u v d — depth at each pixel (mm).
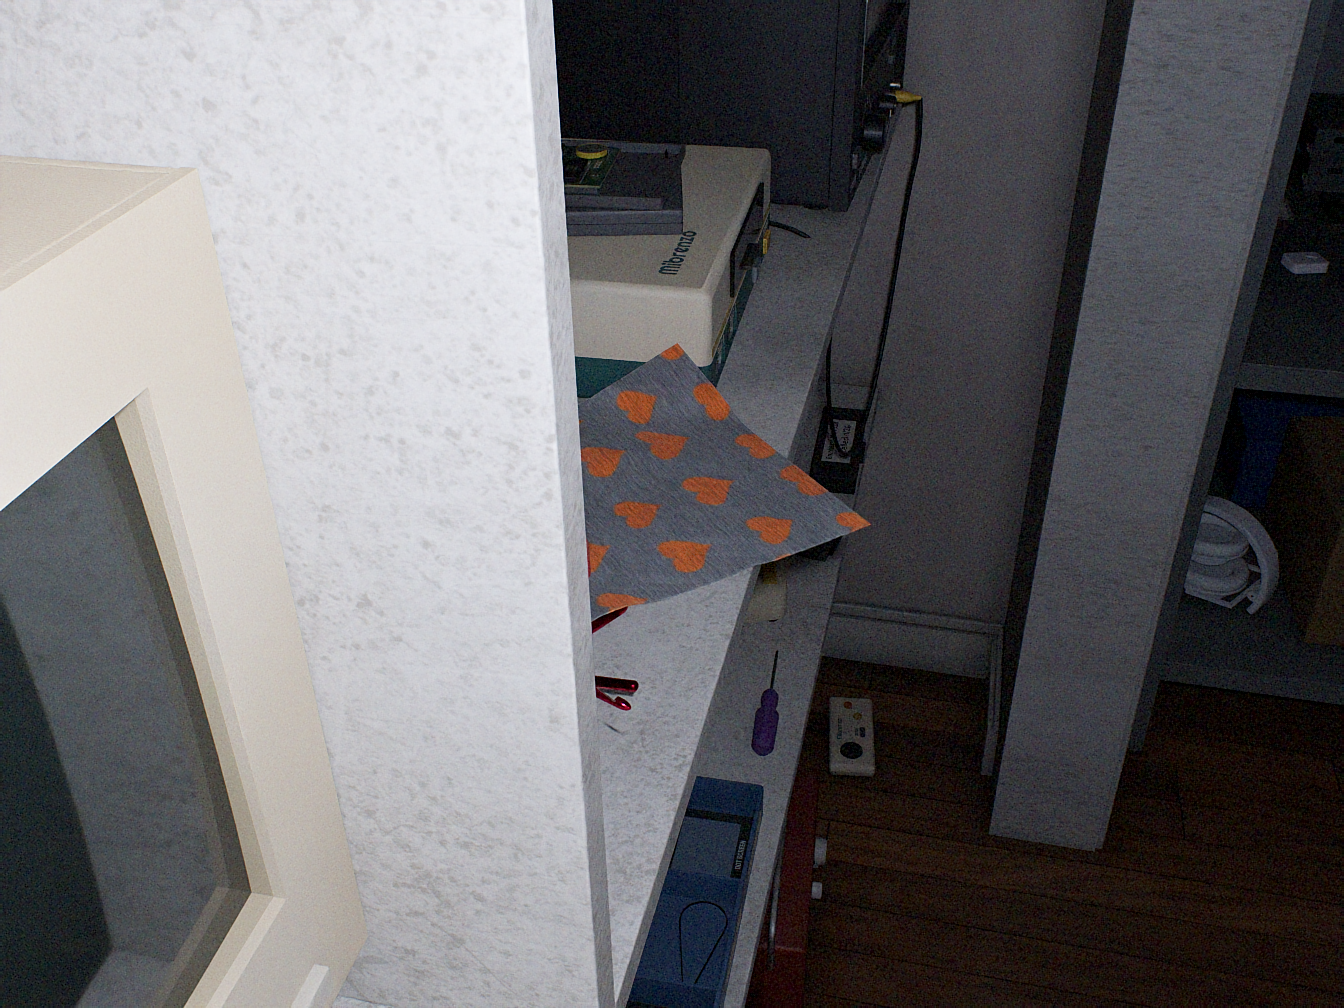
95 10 272
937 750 1643
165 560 306
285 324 305
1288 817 1544
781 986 1262
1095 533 1274
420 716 368
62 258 247
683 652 607
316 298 299
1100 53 1277
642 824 520
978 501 1621
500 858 395
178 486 294
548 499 315
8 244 251
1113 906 1439
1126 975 1366
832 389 1562
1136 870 1481
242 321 307
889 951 1394
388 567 340
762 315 907
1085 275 1145
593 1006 425
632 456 740
